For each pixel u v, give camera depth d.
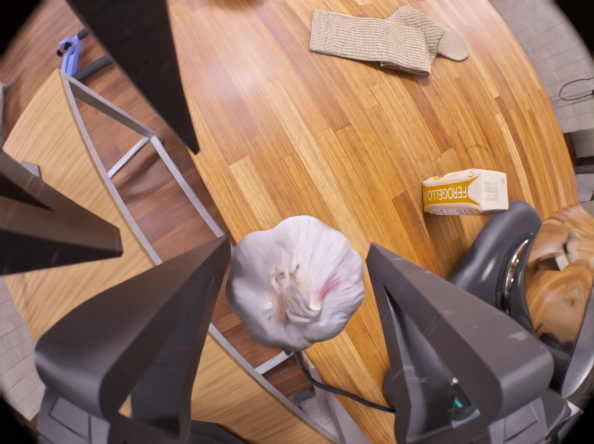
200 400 0.413
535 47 0.856
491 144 0.295
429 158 0.287
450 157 0.290
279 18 0.260
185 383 0.063
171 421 0.056
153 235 1.144
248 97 0.264
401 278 0.075
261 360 1.227
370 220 0.284
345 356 0.292
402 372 0.069
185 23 0.249
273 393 0.445
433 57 0.272
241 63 0.261
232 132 0.266
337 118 0.274
